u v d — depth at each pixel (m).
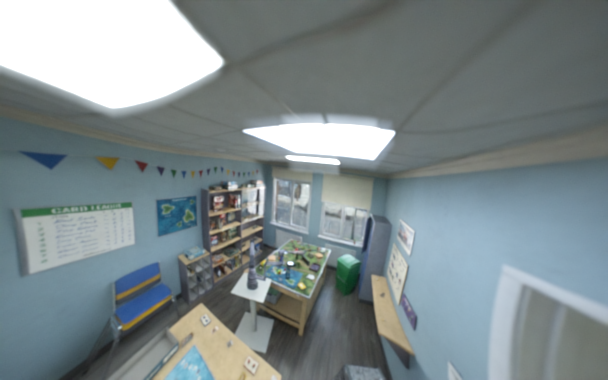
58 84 0.730
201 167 2.924
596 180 0.689
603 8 0.279
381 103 0.474
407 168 1.809
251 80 0.452
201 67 0.382
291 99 0.599
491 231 0.870
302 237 4.966
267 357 1.898
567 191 0.723
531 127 0.605
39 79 0.724
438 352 1.150
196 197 2.867
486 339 0.892
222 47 0.308
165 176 2.201
